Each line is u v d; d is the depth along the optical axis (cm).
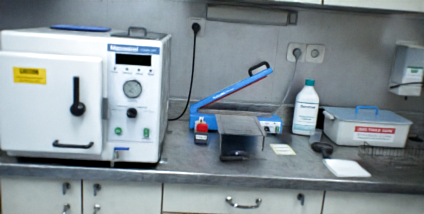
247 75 167.3
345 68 168.6
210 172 115.3
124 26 160.0
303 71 168.0
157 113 109.7
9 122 104.0
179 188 114.9
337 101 172.1
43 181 112.4
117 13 158.6
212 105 167.8
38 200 113.8
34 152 110.8
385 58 168.3
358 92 171.5
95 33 118.6
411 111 174.8
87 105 103.8
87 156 111.8
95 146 106.8
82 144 106.4
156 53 105.4
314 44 164.3
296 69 167.7
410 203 119.7
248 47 164.4
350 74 169.3
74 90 99.4
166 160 121.4
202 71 166.0
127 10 158.5
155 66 106.3
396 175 123.8
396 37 166.3
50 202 114.1
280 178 112.5
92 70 101.6
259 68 166.8
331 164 127.0
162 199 117.7
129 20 159.5
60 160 116.0
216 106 167.9
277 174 117.5
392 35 166.0
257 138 151.6
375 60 168.3
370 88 171.3
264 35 163.5
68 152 106.9
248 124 146.0
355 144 150.1
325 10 161.8
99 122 105.4
